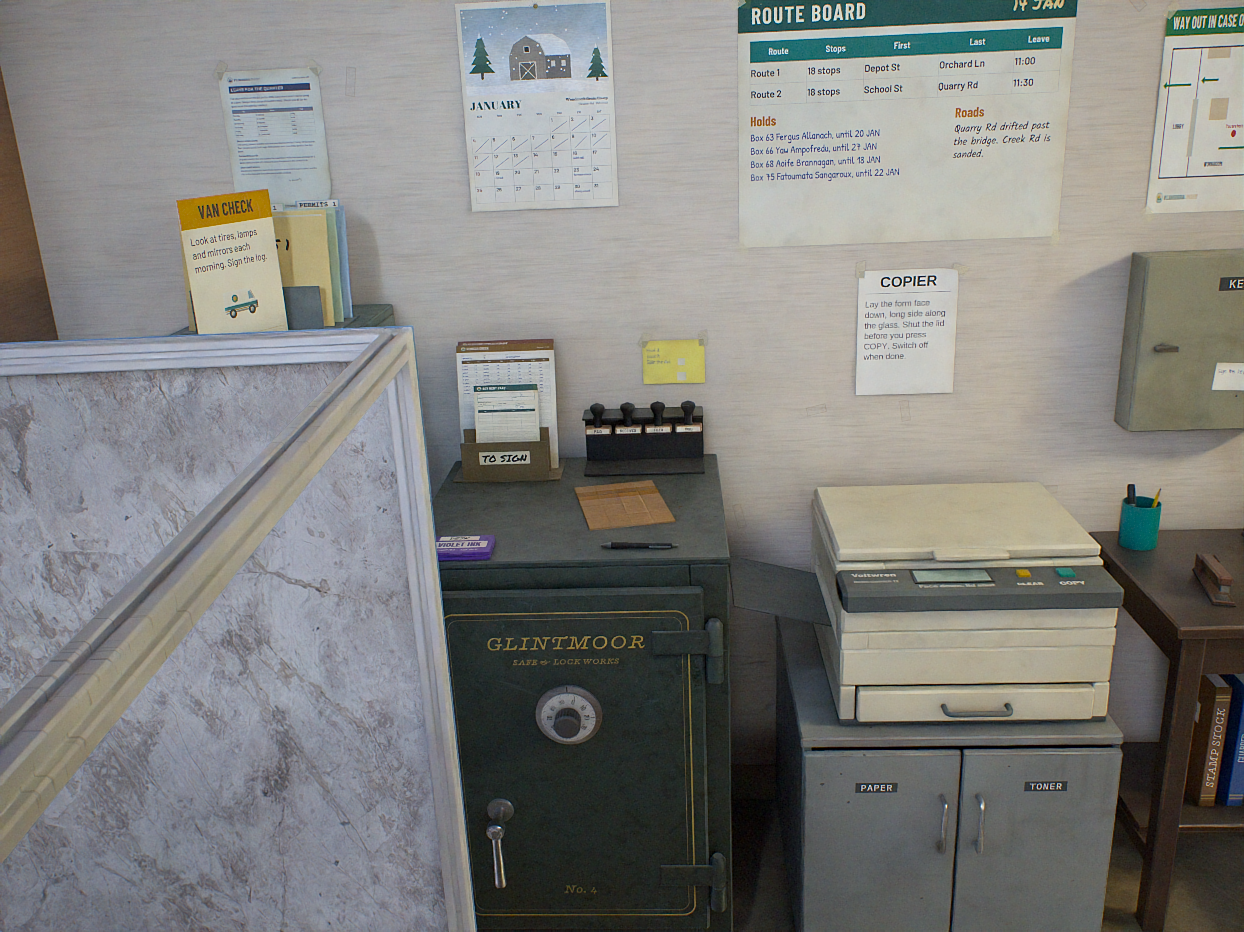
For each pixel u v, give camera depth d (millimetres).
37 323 2405
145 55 2276
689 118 2266
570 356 2442
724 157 2288
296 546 850
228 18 2245
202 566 395
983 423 2448
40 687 310
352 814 930
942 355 2398
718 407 2465
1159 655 2613
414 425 797
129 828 935
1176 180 2259
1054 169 2263
